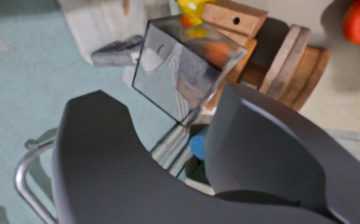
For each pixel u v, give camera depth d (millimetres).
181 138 1586
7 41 576
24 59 617
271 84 204
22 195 583
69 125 62
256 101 87
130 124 62
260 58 330
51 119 707
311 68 206
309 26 274
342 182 52
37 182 691
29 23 618
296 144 66
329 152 61
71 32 697
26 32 614
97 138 55
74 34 694
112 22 778
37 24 637
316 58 209
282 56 199
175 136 1375
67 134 57
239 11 218
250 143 90
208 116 1520
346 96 293
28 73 631
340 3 246
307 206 53
